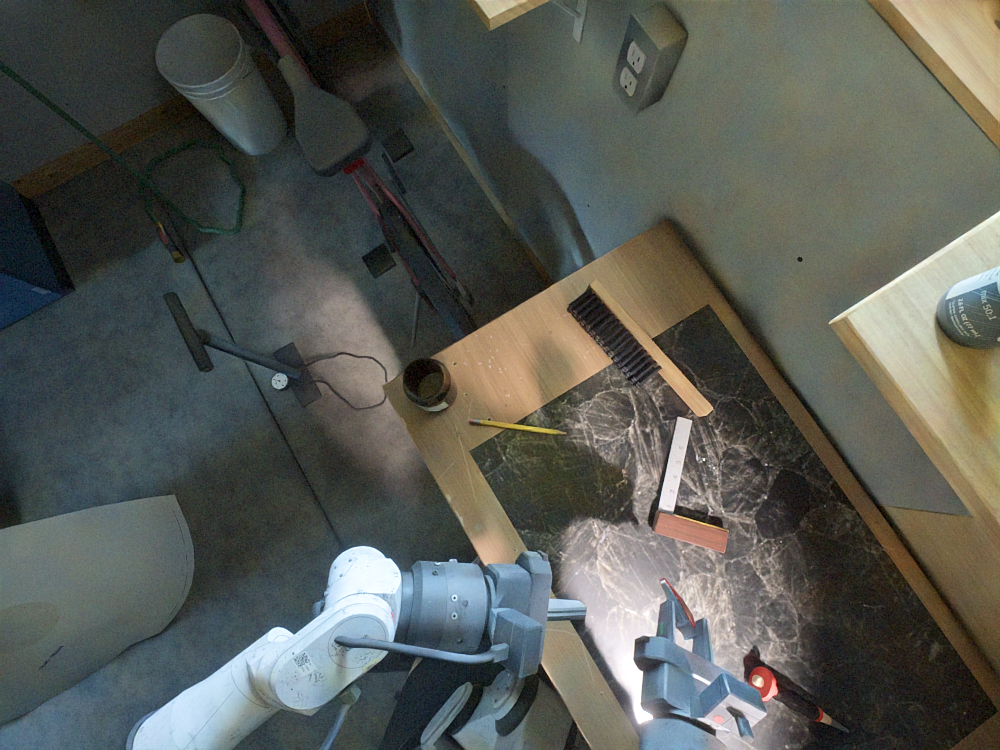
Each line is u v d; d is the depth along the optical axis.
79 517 1.250
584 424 0.730
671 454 0.716
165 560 1.430
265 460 1.610
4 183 1.659
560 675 0.668
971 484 0.266
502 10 0.523
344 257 1.740
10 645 1.071
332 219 1.767
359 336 1.686
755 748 0.650
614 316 0.733
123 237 1.756
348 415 1.637
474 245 1.747
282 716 1.470
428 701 1.324
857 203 0.488
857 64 0.416
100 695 1.480
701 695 0.421
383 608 0.378
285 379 1.618
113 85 1.601
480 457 0.722
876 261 0.504
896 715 0.657
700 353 0.750
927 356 0.278
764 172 0.573
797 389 0.745
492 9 0.523
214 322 1.697
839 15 0.408
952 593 0.676
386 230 1.175
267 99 1.663
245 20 1.174
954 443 0.269
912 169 0.423
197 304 1.709
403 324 1.694
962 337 0.269
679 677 0.464
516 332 0.757
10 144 1.583
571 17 0.743
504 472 0.718
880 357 0.278
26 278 1.509
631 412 0.733
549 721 0.912
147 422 1.633
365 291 1.716
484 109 1.307
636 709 0.660
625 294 0.768
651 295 0.768
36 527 1.157
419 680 1.333
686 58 0.584
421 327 1.692
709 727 0.431
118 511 1.355
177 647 1.505
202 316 1.701
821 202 0.525
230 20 1.625
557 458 0.721
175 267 1.734
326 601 0.400
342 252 1.743
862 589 0.687
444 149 1.818
